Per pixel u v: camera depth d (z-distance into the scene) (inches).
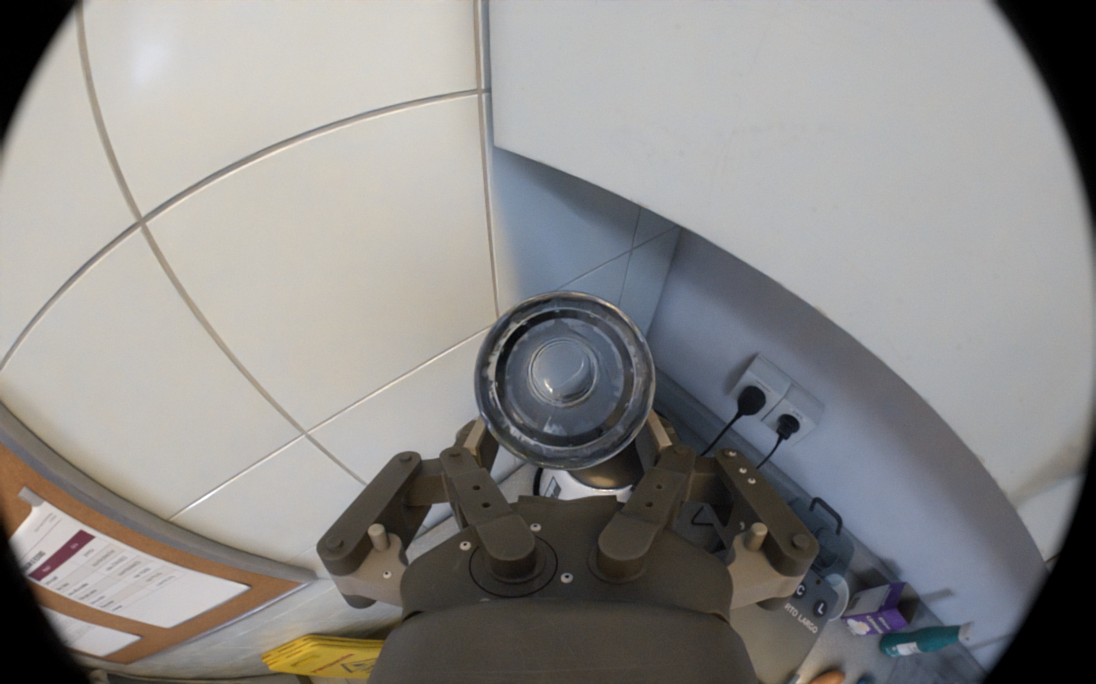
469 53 5.82
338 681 28.64
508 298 12.03
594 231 13.01
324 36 3.81
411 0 4.26
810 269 3.42
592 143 5.26
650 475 3.76
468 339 11.96
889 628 8.35
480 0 5.01
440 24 4.98
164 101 2.45
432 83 5.84
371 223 7.04
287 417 8.26
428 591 2.42
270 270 5.89
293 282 6.45
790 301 15.11
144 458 4.82
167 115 2.64
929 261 2.02
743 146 3.37
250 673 17.56
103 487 3.62
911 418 10.55
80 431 2.95
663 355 25.50
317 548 2.68
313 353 7.84
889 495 12.39
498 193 8.97
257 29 2.90
